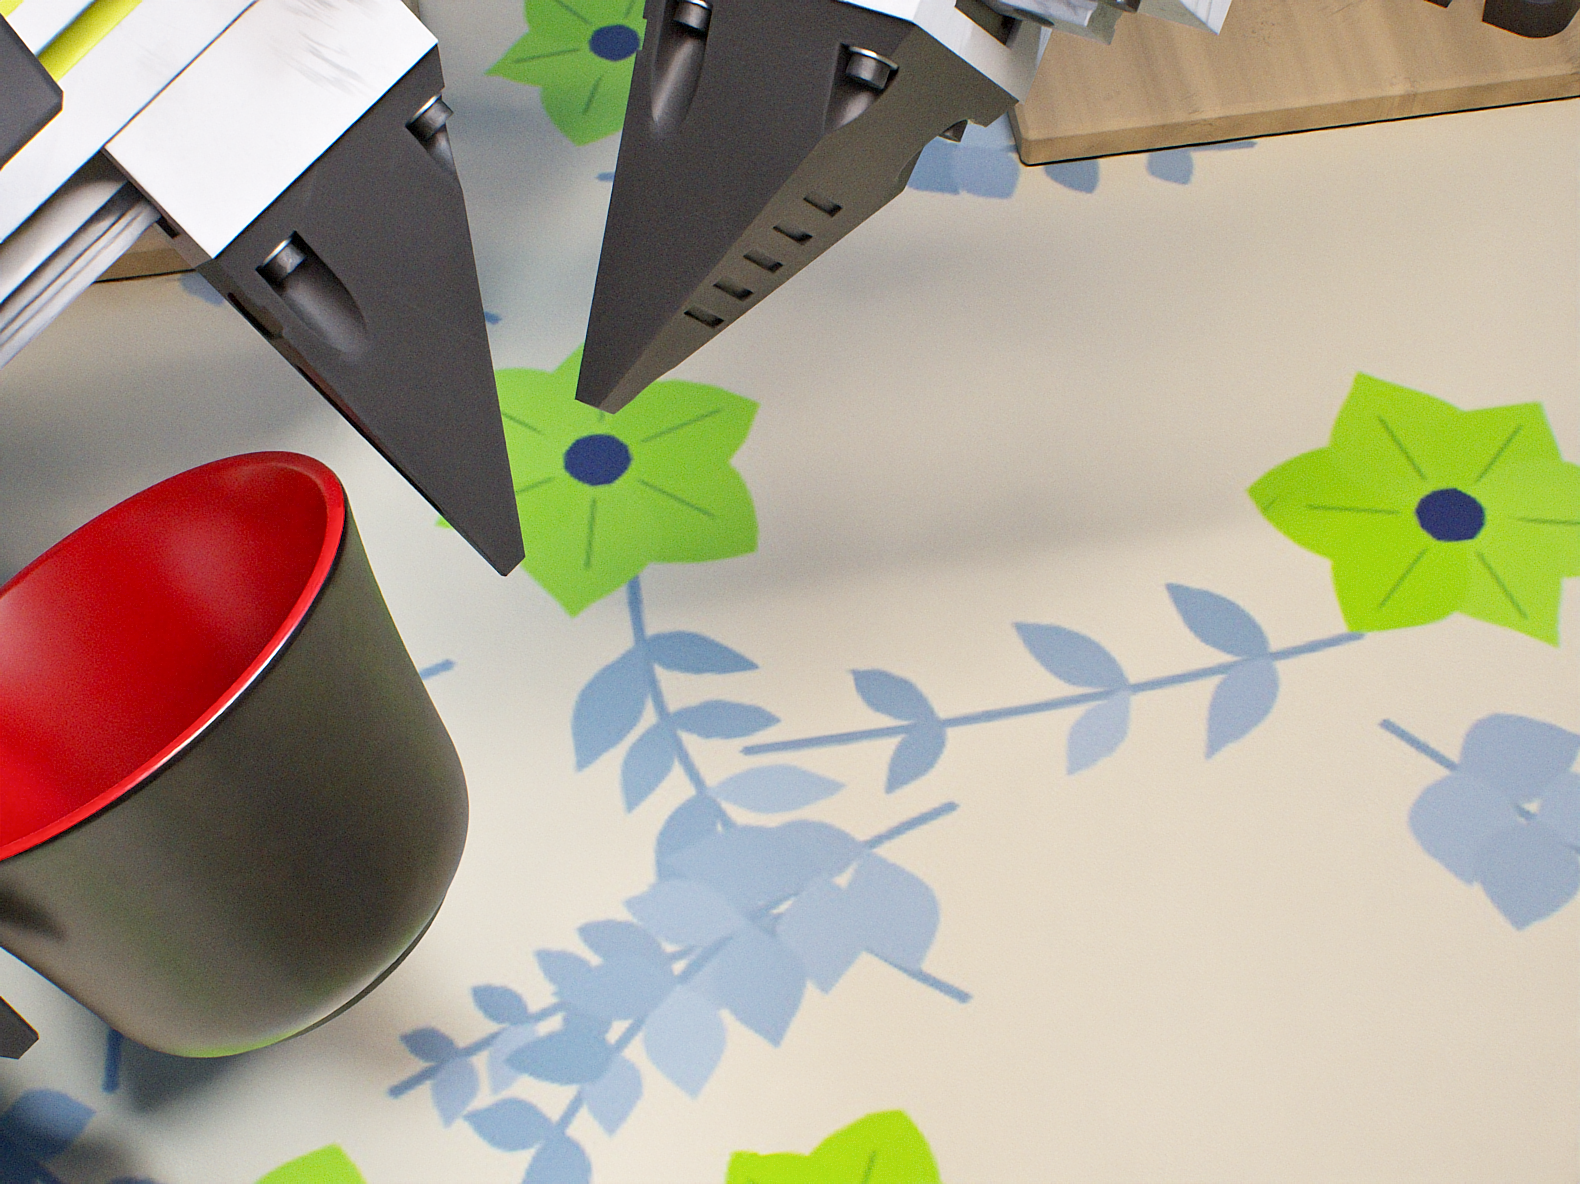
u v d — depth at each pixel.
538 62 0.832
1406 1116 0.674
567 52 0.834
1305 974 0.692
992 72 0.545
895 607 0.743
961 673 0.733
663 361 0.559
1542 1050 0.682
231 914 0.545
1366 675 0.731
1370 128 0.817
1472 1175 0.667
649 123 0.547
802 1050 0.684
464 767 0.722
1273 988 0.690
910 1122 0.675
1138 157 0.813
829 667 0.734
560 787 0.719
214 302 0.792
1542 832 0.709
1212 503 0.757
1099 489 0.759
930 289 0.791
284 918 0.549
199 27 0.523
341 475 0.764
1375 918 0.699
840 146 0.537
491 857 0.709
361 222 0.535
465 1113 0.677
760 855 0.709
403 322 0.543
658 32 0.543
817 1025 0.687
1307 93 0.809
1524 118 0.818
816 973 0.694
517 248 0.800
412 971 0.695
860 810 0.715
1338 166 0.810
